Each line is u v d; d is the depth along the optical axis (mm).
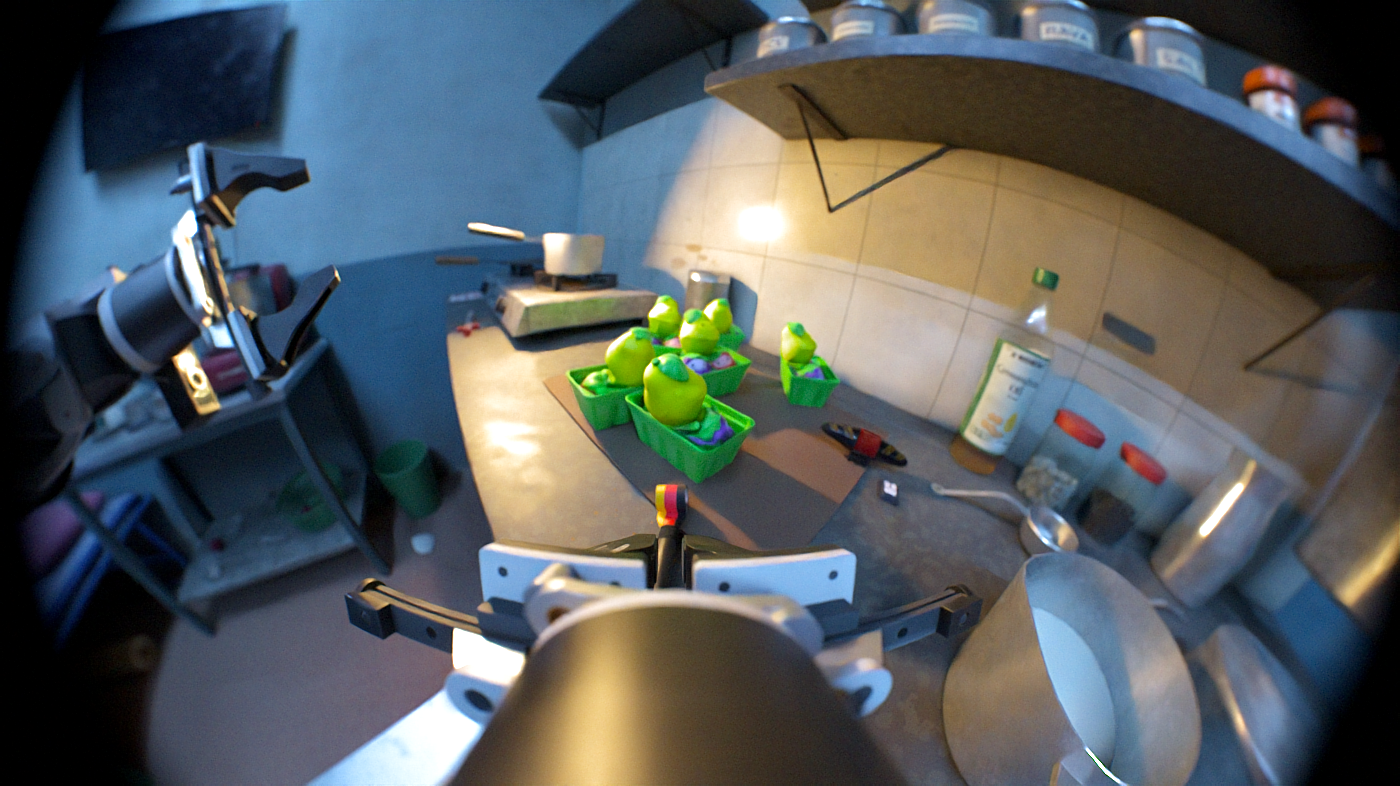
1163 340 154
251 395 59
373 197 549
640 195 829
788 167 509
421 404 954
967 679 95
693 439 262
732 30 440
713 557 72
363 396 747
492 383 387
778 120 405
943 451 375
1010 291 321
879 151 389
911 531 242
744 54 473
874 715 105
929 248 391
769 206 564
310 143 284
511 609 52
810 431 379
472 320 602
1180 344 132
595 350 548
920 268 410
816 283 545
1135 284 174
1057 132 149
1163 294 142
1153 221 126
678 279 803
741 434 271
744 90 319
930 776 64
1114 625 68
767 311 638
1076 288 246
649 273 884
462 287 940
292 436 346
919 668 128
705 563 68
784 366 460
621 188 887
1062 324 273
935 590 182
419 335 871
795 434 369
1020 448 350
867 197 432
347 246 544
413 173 619
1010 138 213
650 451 306
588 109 941
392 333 783
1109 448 237
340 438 693
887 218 422
